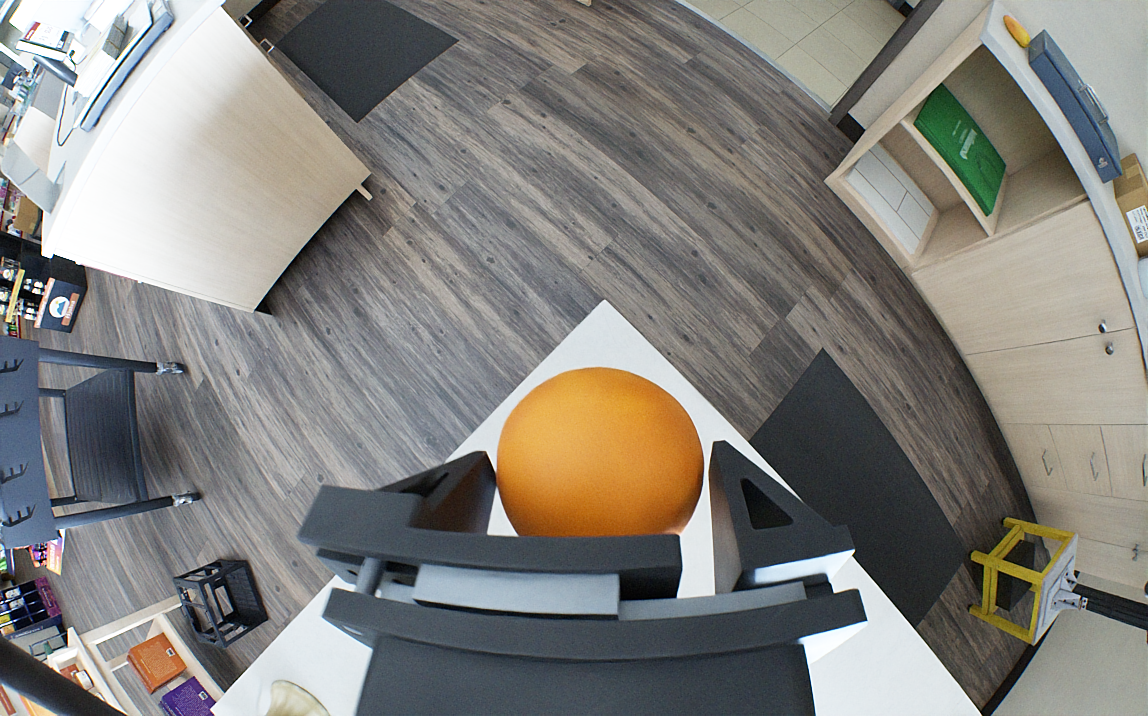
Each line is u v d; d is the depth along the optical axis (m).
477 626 0.059
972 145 0.699
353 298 1.229
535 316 1.208
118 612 1.081
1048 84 0.313
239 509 1.159
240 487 1.168
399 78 1.314
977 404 1.135
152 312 1.259
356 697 0.242
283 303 1.236
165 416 1.204
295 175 0.916
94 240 0.451
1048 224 0.495
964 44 0.456
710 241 1.221
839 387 1.153
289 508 1.159
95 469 0.882
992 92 0.590
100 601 1.083
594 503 0.107
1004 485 1.087
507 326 1.207
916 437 1.134
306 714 0.222
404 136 1.290
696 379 1.178
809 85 1.288
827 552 0.082
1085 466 0.614
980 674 0.956
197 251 0.776
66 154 0.345
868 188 1.096
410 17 1.360
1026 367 0.788
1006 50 0.334
